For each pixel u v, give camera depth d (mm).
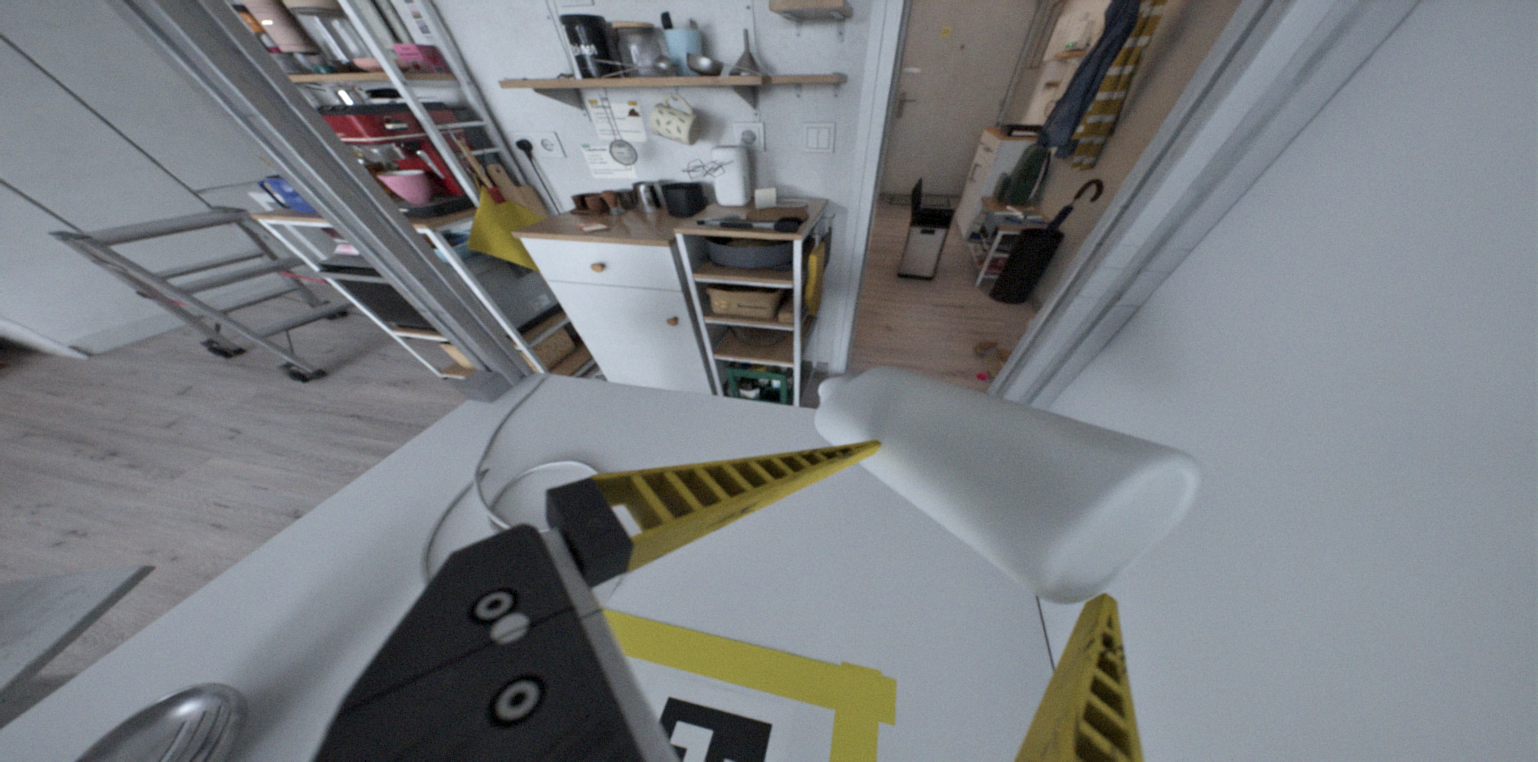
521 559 89
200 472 1306
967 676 268
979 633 289
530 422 478
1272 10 156
